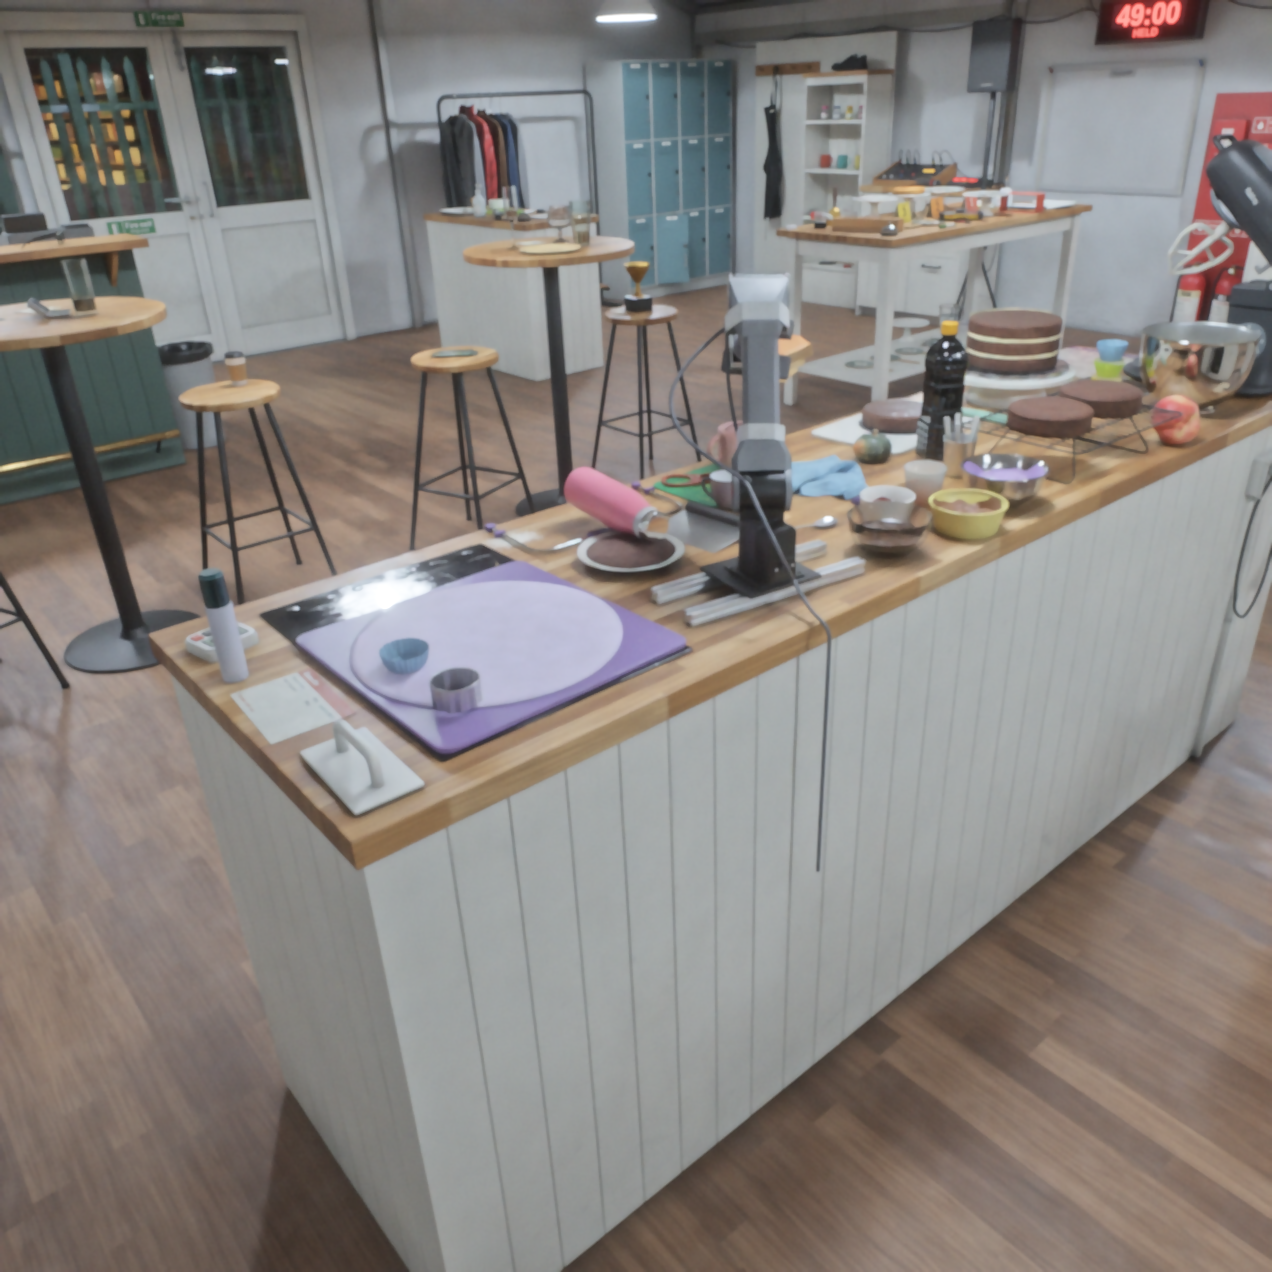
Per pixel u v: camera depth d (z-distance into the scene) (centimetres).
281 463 523.8
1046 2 672.4
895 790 175.6
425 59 764.4
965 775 190.6
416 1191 137.9
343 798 110.2
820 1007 184.1
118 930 228.1
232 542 353.5
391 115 757.6
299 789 113.3
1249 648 272.2
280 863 136.6
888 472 198.1
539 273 630.9
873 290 783.9
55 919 232.0
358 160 757.3
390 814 108.5
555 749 118.8
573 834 127.4
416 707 125.2
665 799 136.6
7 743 298.2
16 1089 191.8
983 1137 175.8
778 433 145.1
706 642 139.8
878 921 187.8
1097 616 204.6
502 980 127.8
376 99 750.9
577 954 135.5
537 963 131.0
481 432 559.6
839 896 175.2
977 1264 157.0
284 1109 185.8
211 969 216.8
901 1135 176.7
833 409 574.0
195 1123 183.9
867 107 761.5
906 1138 176.1
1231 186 223.8
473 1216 139.8
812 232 529.5
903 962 200.0
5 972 218.2
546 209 869.6
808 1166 172.2
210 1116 185.1
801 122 842.6
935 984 205.9
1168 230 668.8
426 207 802.1
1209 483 218.6
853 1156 173.5
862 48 779.8
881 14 762.7
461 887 118.2
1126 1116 178.3
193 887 239.9
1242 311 230.9
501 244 416.7
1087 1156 172.0
